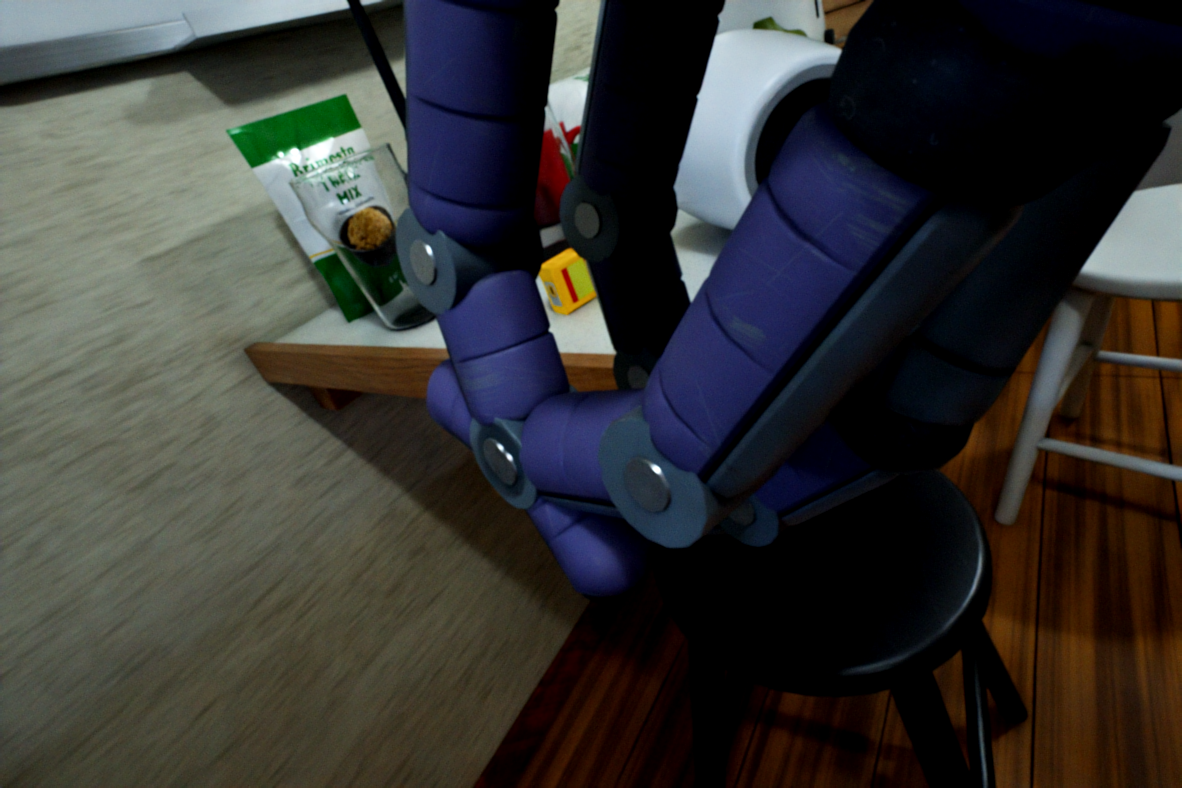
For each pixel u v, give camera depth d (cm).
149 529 56.3
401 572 76.7
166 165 56.7
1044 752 76.6
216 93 59.8
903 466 11.0
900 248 5.5
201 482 59.3
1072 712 79.2
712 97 38.8
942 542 52.5
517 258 11.9
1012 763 76.6
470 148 10.0
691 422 7.8
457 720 84.5
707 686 59.6
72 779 53.2
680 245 49.5
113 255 53.9
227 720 61.9
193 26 52.8
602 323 41.3
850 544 55.2
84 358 52.5
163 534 57.1
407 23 9.6
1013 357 9.7
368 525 72.9
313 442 67.5
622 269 14.4
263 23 57.1
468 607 85.4
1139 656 82.3
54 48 49.7
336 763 71.0
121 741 55.6
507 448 11.9
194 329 58.5
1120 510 99.7
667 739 90.6
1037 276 8.8
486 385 11.7
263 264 63.1
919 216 5.3
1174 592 87.6
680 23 11.7
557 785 90.4
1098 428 114.3
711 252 46.0
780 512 13.3
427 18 9.1
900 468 11.1
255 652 63.6
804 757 83.3
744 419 7.3
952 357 9.7
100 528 53.7
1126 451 108.5
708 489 8.3
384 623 75.1
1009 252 8.7
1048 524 101.1
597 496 10.2
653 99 12.5
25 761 51.0
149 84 55.8
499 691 90.5
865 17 5.5
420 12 9.1
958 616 46.9
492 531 88.5
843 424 11.4
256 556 63.3
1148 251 79.1
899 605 49.0
